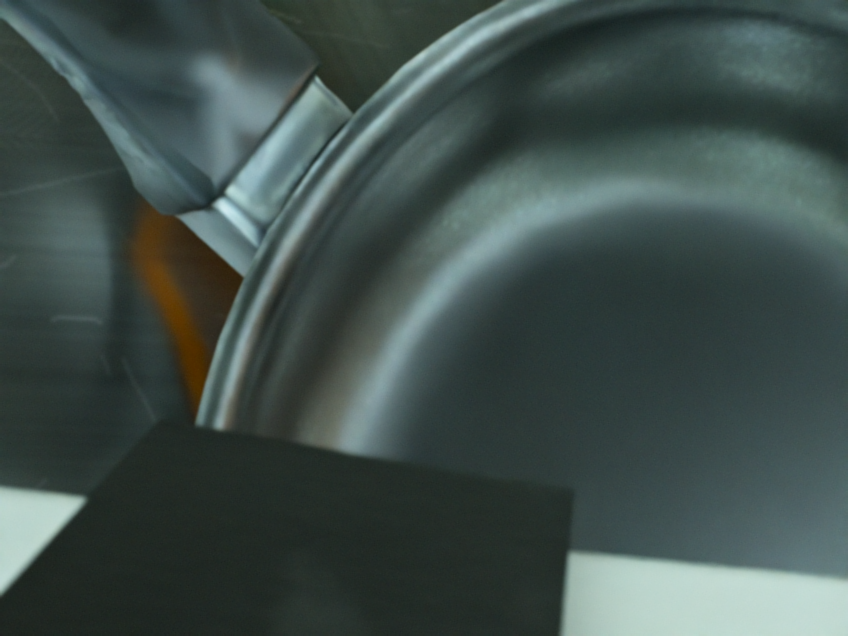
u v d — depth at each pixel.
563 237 0.276
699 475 0.279
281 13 0.268
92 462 0.246
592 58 0.261
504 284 0.271
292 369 0.242
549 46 0.249
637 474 0.274
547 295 0.274
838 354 0.294
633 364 0.277
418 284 0.262
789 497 0.285
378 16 0.274
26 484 0.241
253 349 0.218
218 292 0.257
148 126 0.216
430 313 0.265
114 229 0.252
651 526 0.274
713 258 0.287
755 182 0.290
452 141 0.253
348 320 0.252
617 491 0.273
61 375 0.246
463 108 0.248
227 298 0.257
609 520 0.271
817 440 0.289
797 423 0.288
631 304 0.279
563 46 0.252
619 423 0.275
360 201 0.239
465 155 0.259
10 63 0.249
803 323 0.292
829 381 0.292
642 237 0.282
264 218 0.226
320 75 0.269
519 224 0.272
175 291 0.254
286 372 0.240
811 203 0.294
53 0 0.207
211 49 0.218
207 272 0.257
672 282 0.283
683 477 0.278
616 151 0.278
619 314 0.278
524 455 0.268
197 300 0.255
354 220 0.242
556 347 0.273
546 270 0.274
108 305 0.250
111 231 0.252
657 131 0.279
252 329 0.217
